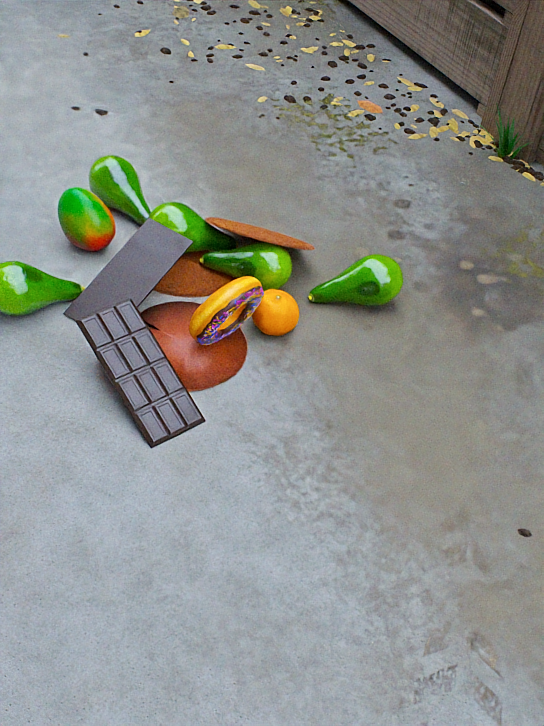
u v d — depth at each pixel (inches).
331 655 36.10
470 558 39.89
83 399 43.74
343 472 42.38
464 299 51.63
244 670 35.30
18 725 32.98
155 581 37.51
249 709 34.27
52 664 34.66
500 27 61.53
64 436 42.11
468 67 65.14
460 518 41.29
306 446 43.21
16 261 45.97
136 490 40.48
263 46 69.38
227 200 55.65
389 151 61.30
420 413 45.41
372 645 36.58
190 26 70.33
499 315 51.08
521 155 62.06
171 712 33.89
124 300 44.51
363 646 36.51
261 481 41.54
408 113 64.91
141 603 36.77
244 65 67.11
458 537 40.58
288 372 46.37
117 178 52.14
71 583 37.05
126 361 43.22
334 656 36.09
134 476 40.99
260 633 36.43
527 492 42.72
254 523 39.95
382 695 35.20
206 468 41.71
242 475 41.65
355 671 35.75
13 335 46.12
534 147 61.21
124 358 43.25
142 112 61.38
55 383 44.24
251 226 53.00
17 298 45.21
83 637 35.53
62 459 41.21
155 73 65.01
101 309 47.23
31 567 37.36
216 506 40.35
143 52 66.86
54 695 33.86
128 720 33.52
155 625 36.19
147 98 62.64
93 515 39.36
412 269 53.04
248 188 56.71
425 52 68.40
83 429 42.50
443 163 60.99
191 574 37.91
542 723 35.10
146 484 40.76
